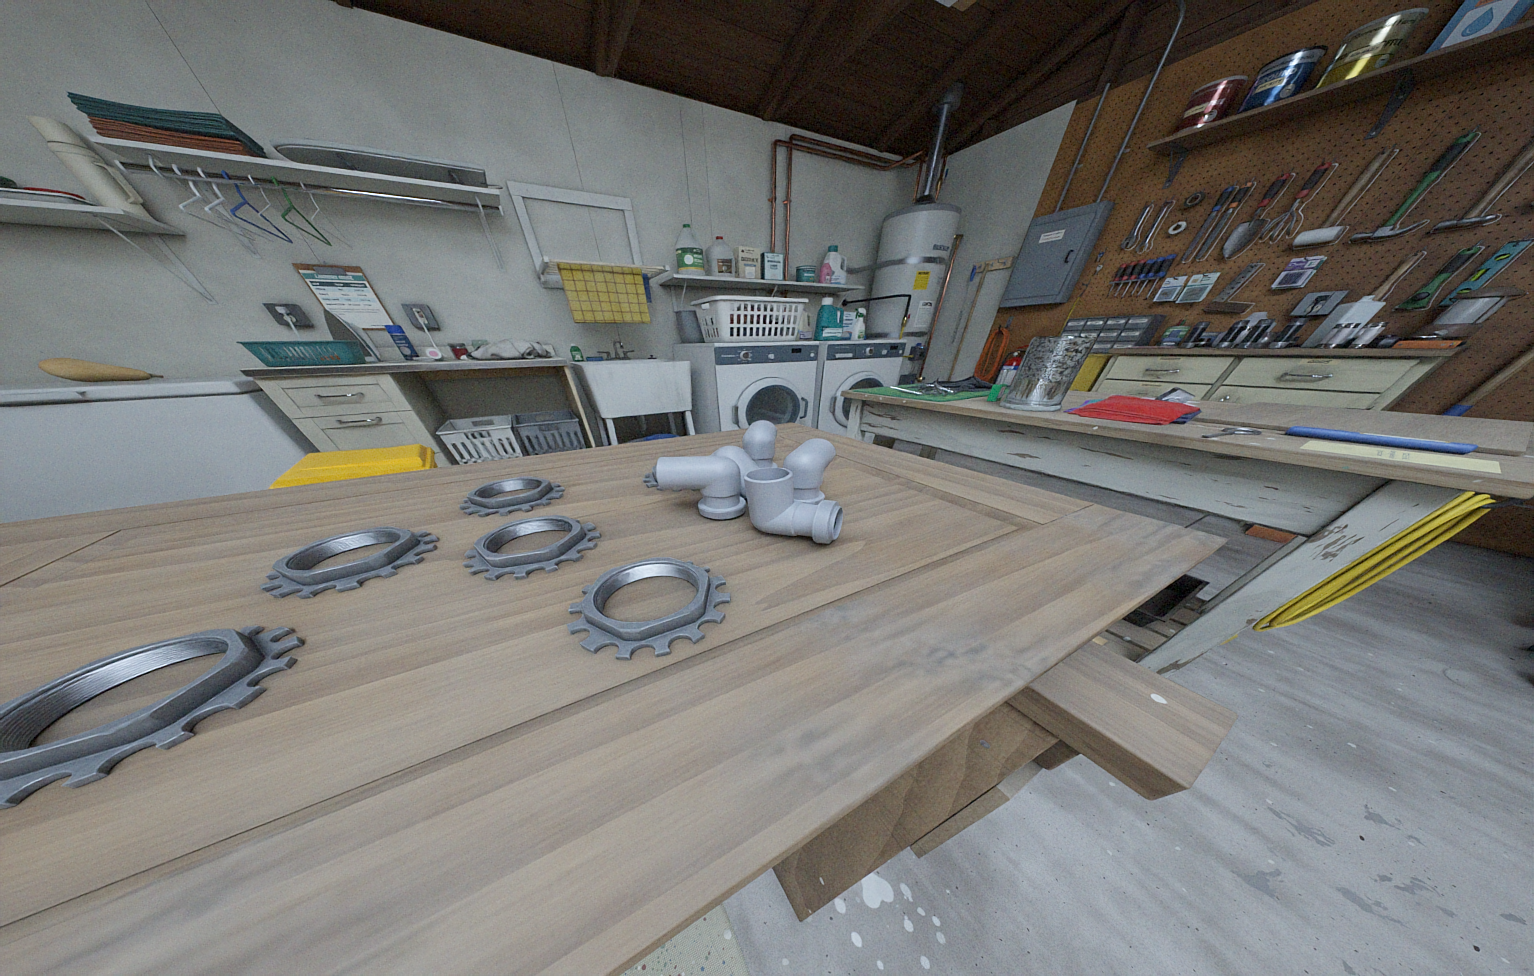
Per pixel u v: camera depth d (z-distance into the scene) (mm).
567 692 222
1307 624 1057
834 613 270
